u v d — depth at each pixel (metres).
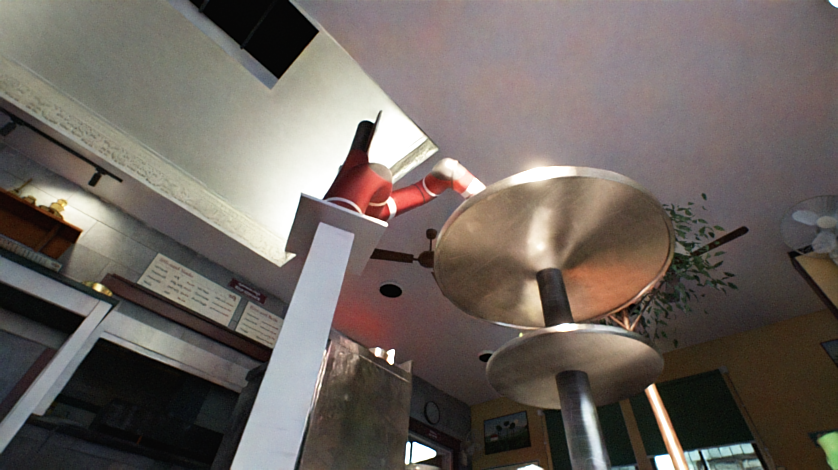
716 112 2.880
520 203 1.028
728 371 4.617
